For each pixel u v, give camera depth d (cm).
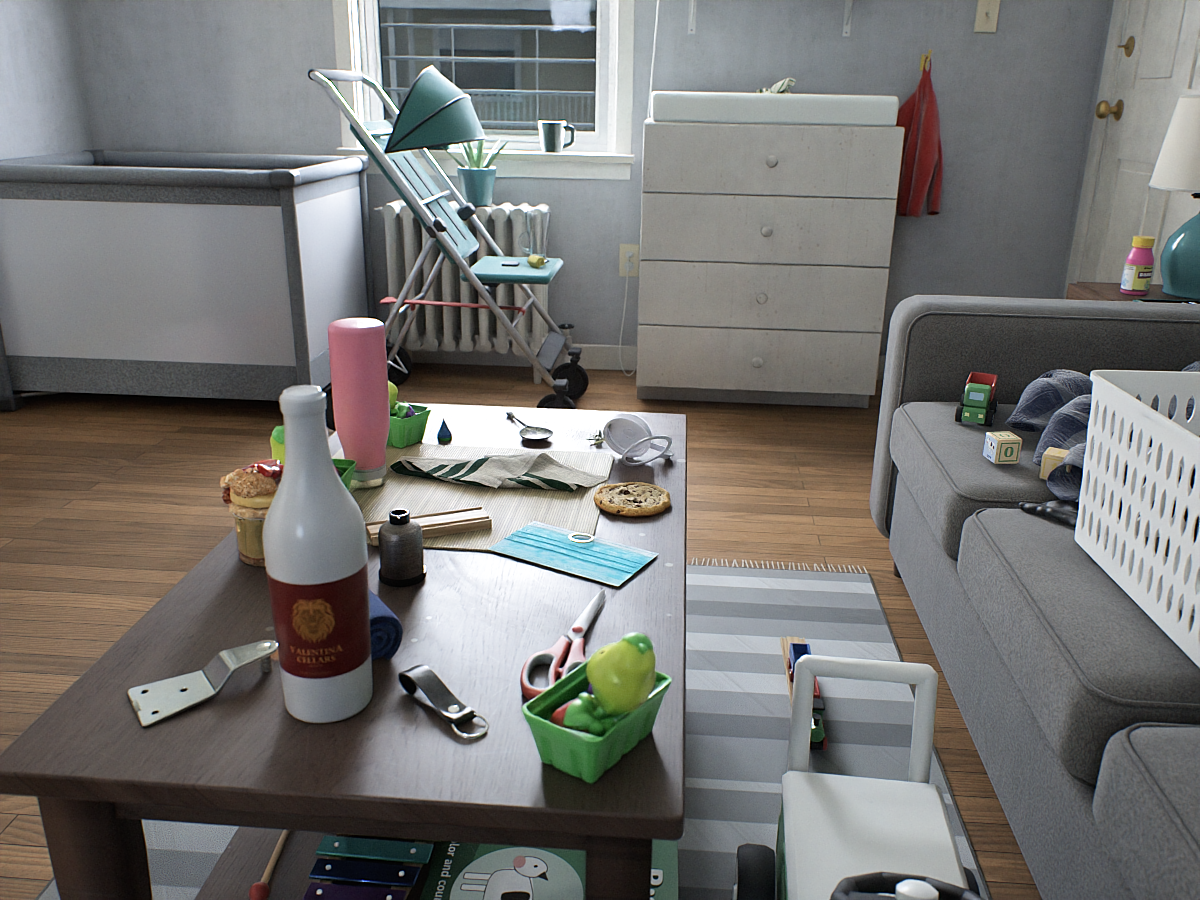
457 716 84.5
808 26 324.5
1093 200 320.8
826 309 308.9
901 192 330.9
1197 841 78.4
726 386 319.6
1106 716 96.8
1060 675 103.5
